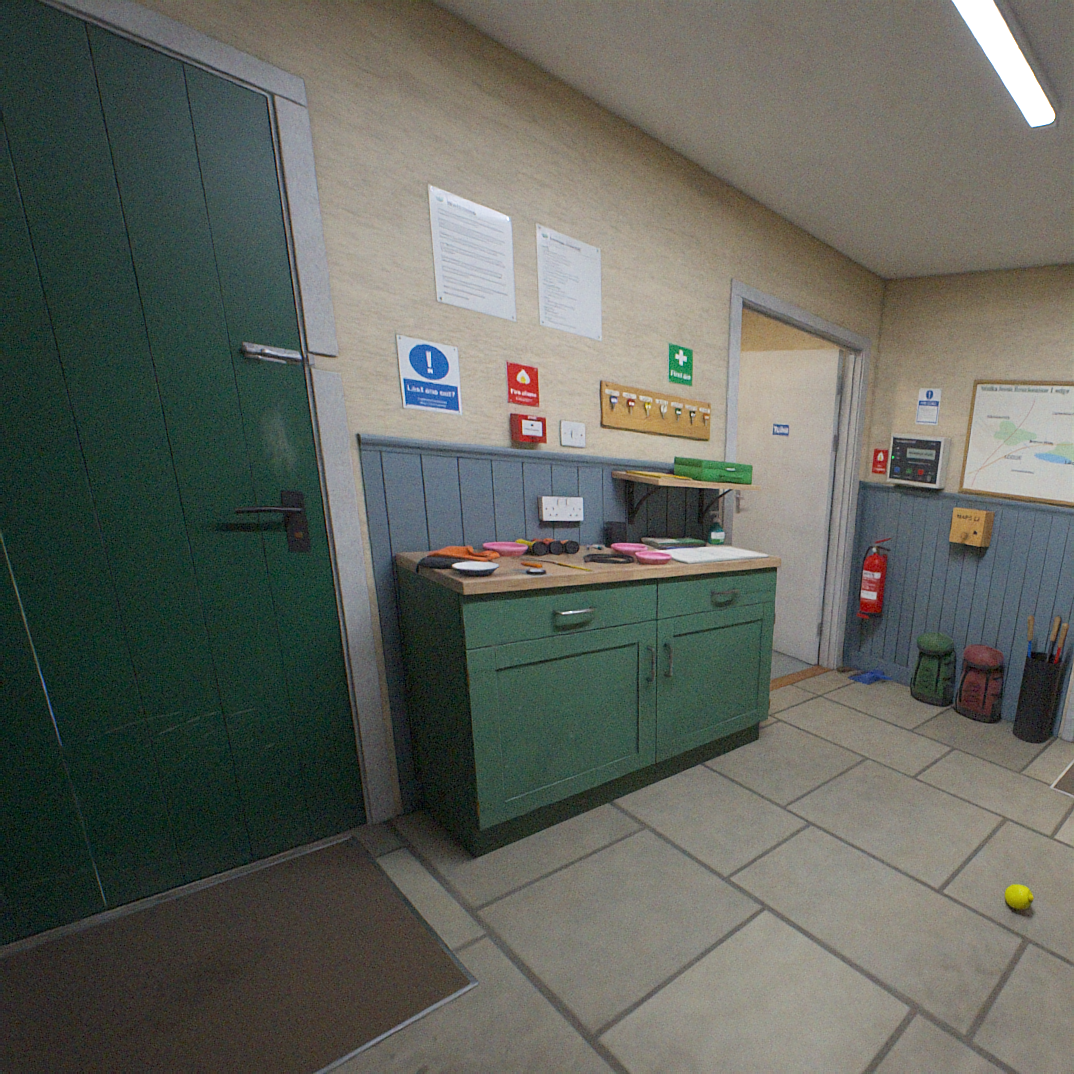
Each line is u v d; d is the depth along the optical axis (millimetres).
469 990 1379
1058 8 1340
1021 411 3039
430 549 1844
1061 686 3154
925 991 1523
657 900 1720
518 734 1772
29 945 1359
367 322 1605
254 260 1414
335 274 1533
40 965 1308
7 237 1149
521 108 1776
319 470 1595
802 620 3872
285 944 1430
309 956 1407
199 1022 1230
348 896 1593
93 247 1230
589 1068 1239
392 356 1665
